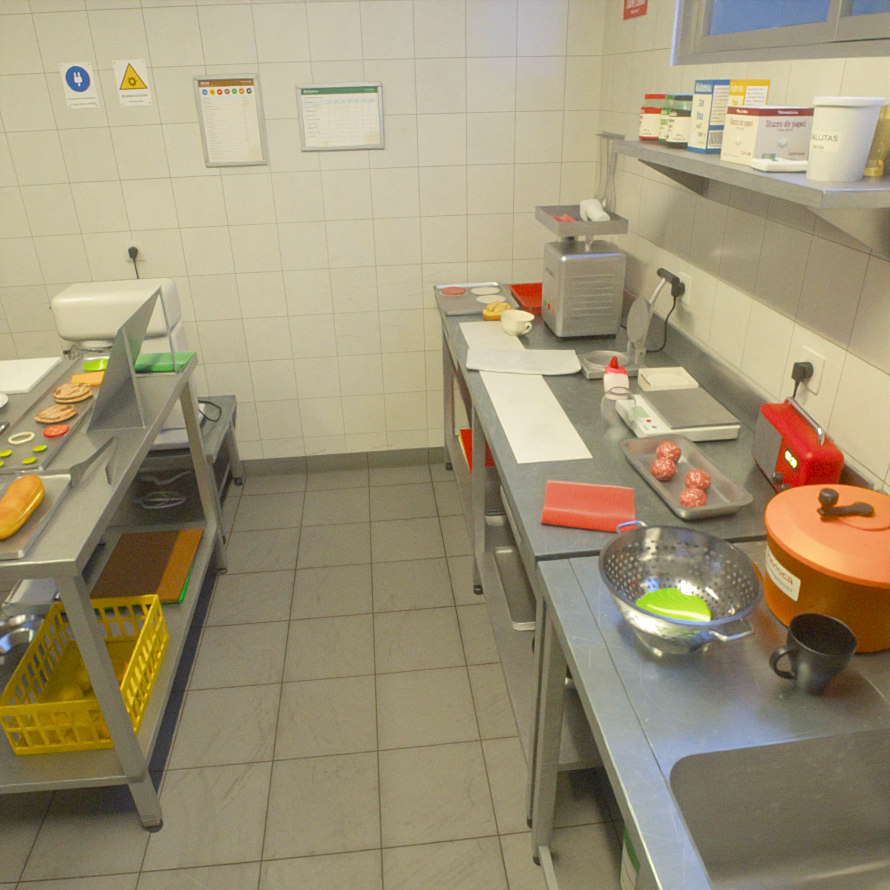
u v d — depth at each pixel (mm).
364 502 3219
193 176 2799
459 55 2703
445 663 2319
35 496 1517
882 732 966
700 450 1618
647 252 2464
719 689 1037
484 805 1854
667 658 1096
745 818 1018
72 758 1734
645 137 1935
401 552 2873
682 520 1436
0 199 2755
